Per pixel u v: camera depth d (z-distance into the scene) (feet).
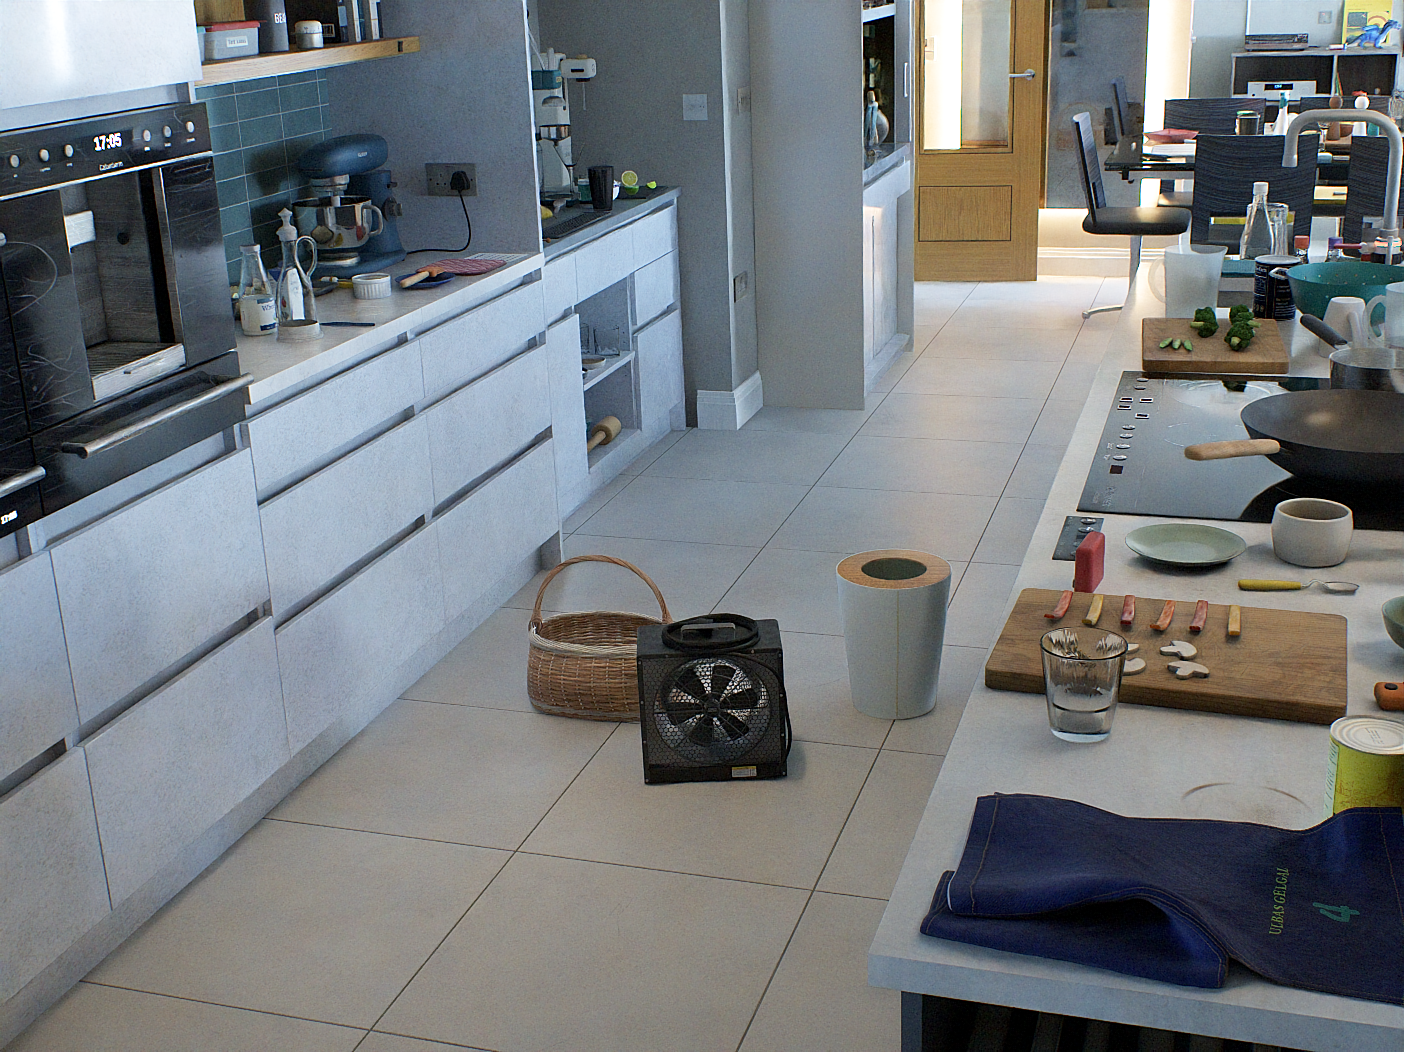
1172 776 5.255
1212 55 40.611
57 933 9.274
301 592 11.478
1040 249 28.459
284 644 11.314
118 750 9.682
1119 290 27.154
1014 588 6.802
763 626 11.857
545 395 15.270
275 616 11.185
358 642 12.277
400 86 14.843
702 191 19.476
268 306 12.003
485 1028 9.215
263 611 11.170
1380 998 4.126
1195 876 4.682
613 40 19.221
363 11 14.230
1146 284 12.427
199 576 10.331
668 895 10.431
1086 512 7.650
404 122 14.941
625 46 19.201
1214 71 40.711
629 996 9.446
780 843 10.979
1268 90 39.242
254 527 10.876
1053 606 6.414
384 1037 9.173
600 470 18.211
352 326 12.237
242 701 10.874
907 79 22.450
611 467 18.525
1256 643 6.015
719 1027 9.145
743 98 19.731
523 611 14.986
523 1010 9.359
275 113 14.285
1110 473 8.137
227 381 10.198
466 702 13.218
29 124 8.871
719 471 18.716
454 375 13.485
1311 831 4.820
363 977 9.718
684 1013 9.276
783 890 10.436
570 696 12.739
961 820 5.045
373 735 12.723
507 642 14.330
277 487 11.393
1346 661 5.843
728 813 11.382
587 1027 9.189
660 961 9.759
